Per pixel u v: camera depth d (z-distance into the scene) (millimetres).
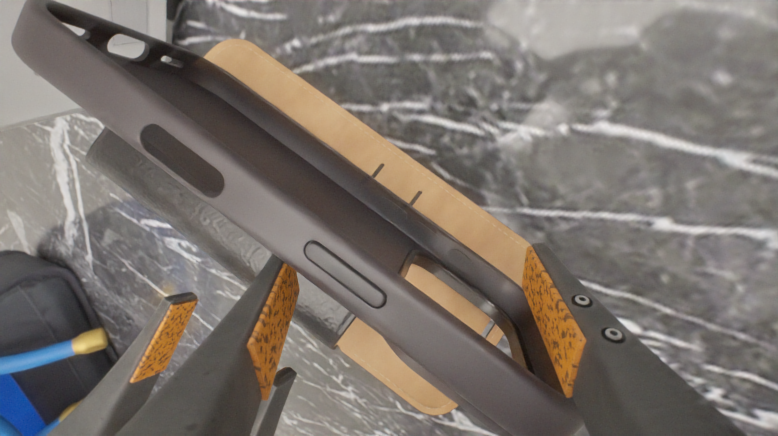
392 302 79
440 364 79
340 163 153
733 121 132
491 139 173
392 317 79
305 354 320
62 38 83
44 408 478
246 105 156
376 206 153
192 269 348
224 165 81
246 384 70
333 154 153
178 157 90
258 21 203
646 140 146
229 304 344
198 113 125
